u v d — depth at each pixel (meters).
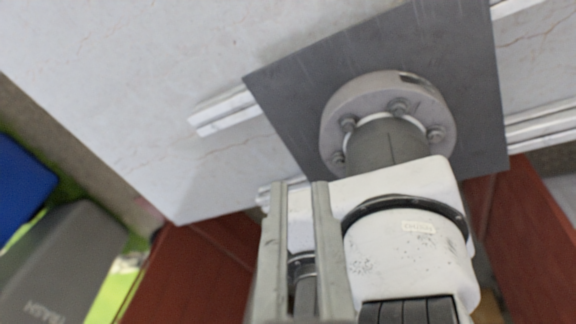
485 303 2.042
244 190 0.634
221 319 1.448
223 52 0.441
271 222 0.175
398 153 0.309
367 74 0.379
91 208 2.017
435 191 0.246
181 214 0.722
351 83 0.383
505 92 0.422
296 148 0.478
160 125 0.549
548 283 0.786
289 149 0.481
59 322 1.666
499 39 0.379
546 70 0.395
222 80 0.471
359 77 0.383
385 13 0.334
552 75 0.398
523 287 0.944
